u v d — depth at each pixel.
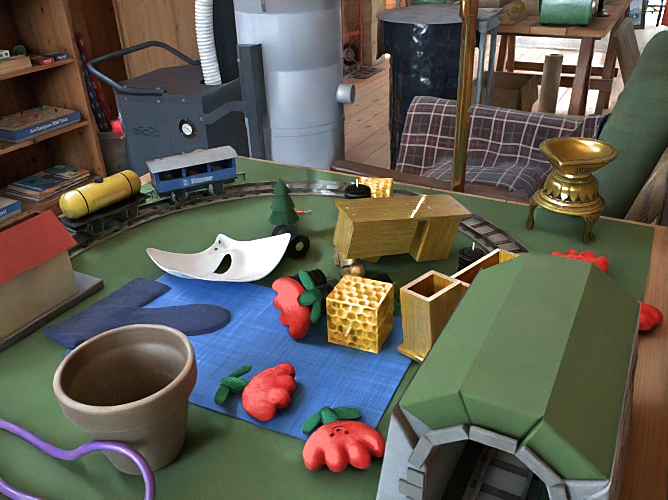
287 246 0.802
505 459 0.520
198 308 0.735
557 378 0.393
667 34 1.453
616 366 0.438
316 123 1.896
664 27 6.443
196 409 0.591
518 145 1.797
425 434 0.421
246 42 1.813
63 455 0.521
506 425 0.378
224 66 2.062
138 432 0.480
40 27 2.621
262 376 0.594
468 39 0.933
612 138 1.214
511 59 3.979
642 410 0.574
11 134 2.457
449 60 2.050
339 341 0.670
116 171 3.074
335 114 1.938
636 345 0.488
